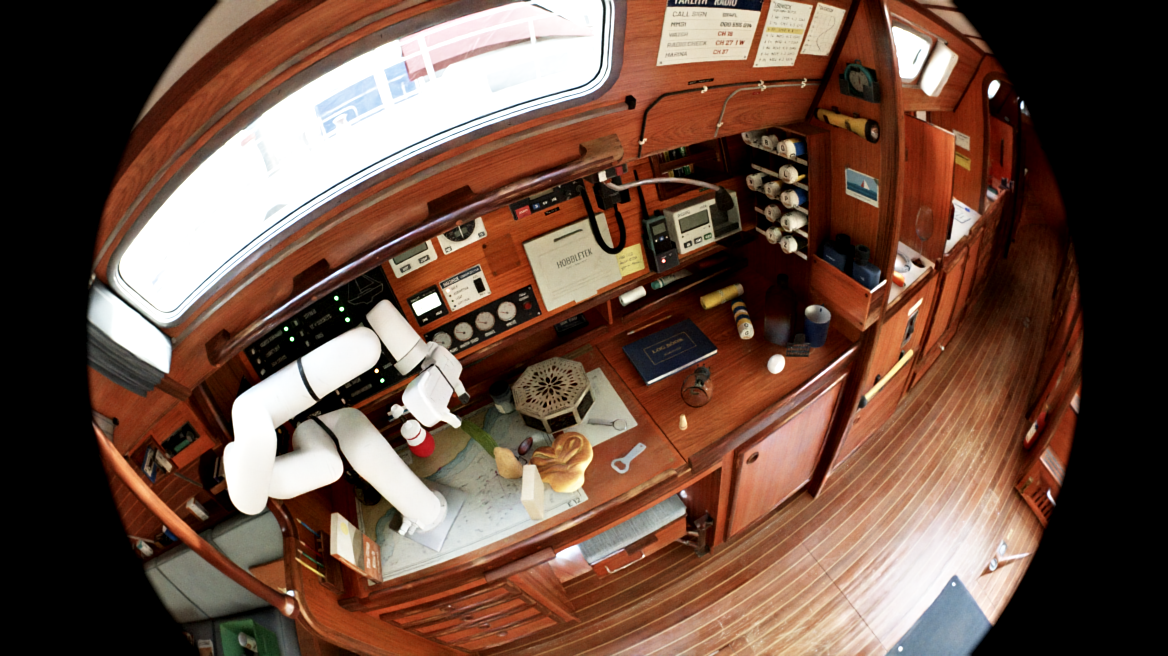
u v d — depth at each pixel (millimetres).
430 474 1032
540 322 1105
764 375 1039
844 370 1049
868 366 1003
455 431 1133
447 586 802
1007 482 1021
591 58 2456
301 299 537
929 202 1023
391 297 930
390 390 1030
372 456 722
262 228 454
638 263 1144
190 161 254
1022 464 1007
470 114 520
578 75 2471
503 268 1013
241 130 289
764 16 483
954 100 1008
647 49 503
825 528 1386
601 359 1224
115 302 247
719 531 1298
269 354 843
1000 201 1352
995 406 1361
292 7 200
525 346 1342
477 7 336
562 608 1187
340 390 968
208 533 893
